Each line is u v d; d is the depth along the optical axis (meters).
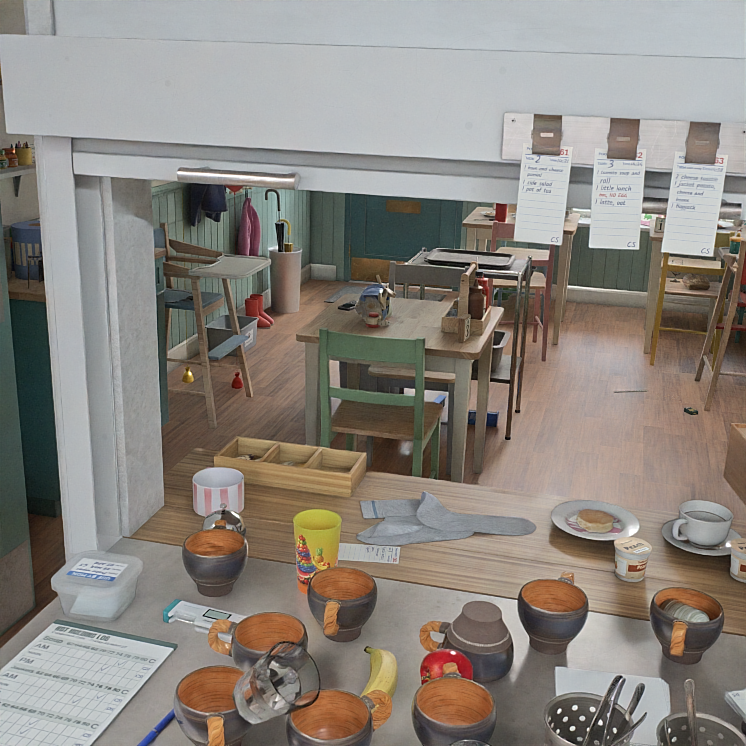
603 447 4.726
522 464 4.503
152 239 1.807
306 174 1.458
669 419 5.117
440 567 1.775
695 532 1.837
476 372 4.791
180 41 1.366
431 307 4.170
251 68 1.352
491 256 4.869
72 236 1.593
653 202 1.290
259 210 6.702
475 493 2.075
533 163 1.289
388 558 1.799
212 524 1.826
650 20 1.366
